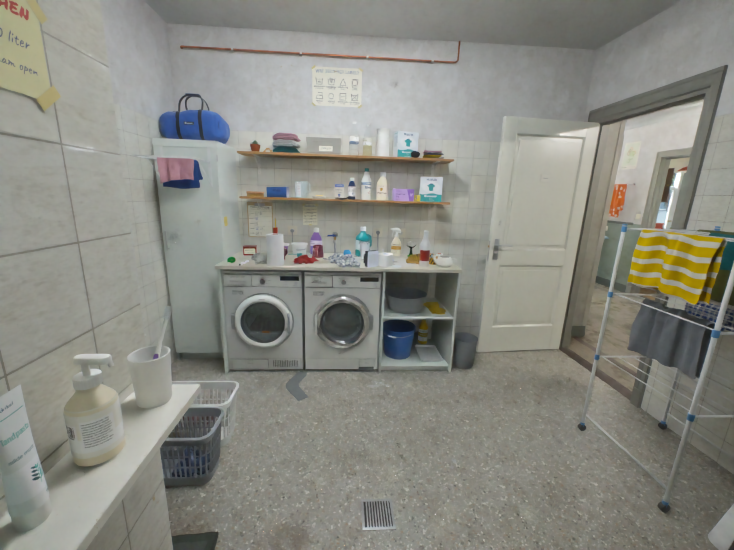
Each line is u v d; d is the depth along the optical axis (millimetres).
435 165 2981
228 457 1809
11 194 421
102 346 585
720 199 1881
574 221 2943
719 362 1873
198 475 1684
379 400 2354
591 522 1505
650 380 2288
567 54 2831
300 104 2798
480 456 1871
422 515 1513
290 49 2698
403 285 3228
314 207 3002
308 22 2528
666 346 1665
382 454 1863
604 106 2704
